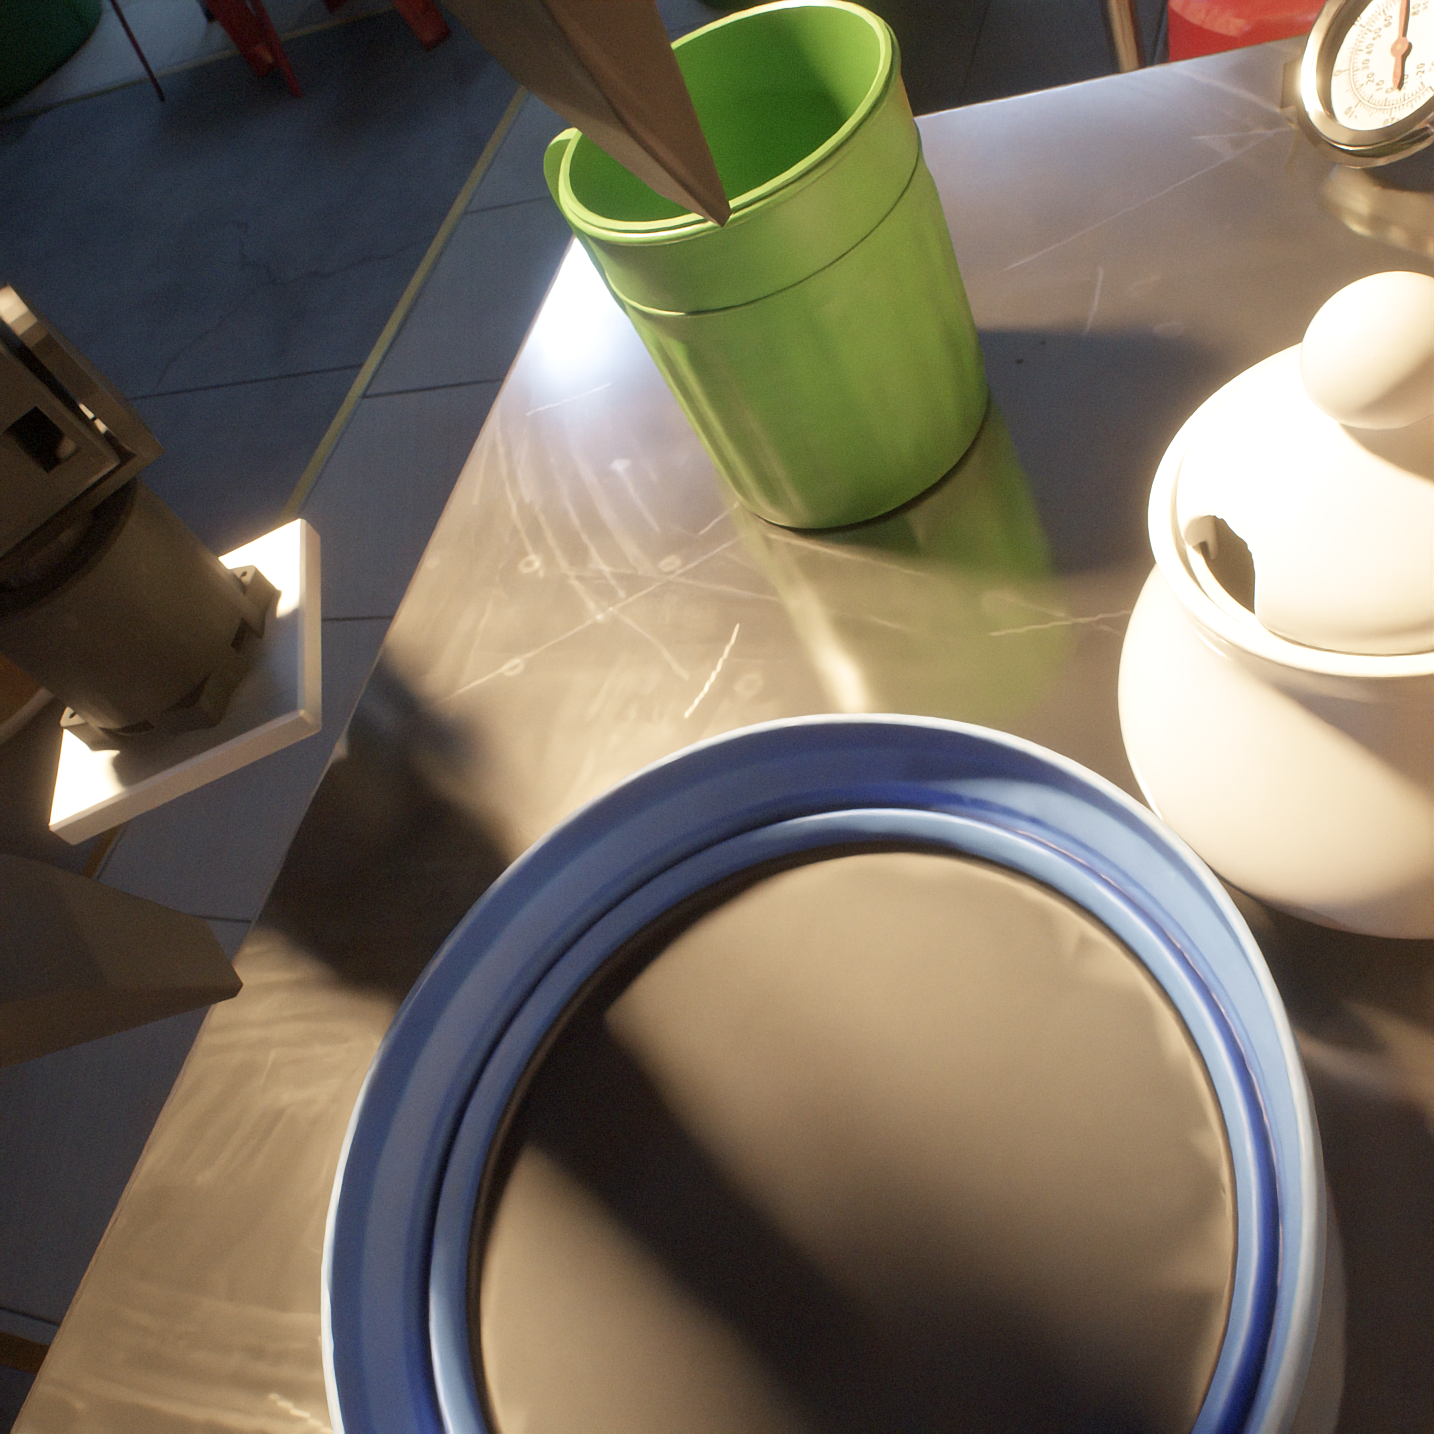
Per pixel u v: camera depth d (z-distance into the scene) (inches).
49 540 14.71
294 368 83.14
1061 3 74.34
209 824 62.18
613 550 15.90
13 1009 4.51
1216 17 38.16
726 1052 11.42
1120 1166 9.77
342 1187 10.69
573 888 12.28
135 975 4.93
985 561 13.67
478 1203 11.52
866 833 11.96
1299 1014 10.06
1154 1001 10.40
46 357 13.09
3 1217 53.51
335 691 64.21
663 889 12.34
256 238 95.65
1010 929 11.16
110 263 102.75
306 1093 13.07
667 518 15.86
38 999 4.56
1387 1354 8.67
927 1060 10.71
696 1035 11.64
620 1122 11.44
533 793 14.19
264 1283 12.05
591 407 17.65
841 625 13.90
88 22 136.01
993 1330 9.43
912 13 79.66
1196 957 10.12
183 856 61.60
